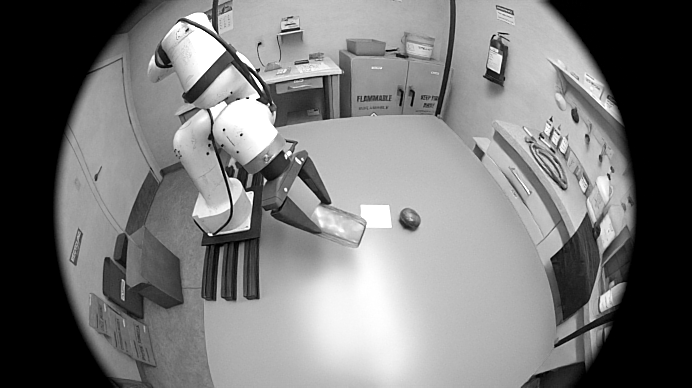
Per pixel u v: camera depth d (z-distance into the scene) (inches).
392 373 11.93
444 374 11.20
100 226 22.11
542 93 22.76
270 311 15.20
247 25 38.98
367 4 40.78
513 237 18.93
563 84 11.03
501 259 17.38
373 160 26.81
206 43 5.62
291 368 12.22
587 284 6.05
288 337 13.90
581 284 7.69
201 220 16.11
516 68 27.75
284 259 18.28
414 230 20.10
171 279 38.24
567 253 12.76
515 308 13.67
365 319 14.95
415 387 10.85
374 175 25.00
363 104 56.45
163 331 31.60
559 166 19.51
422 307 15.31
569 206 13.83
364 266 17.88
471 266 17.29
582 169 15.74
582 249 9.34
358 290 16.52
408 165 26.26
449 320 14.31
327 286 16.76
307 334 14.15
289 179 12.31
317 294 16.31
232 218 17.35
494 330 12.84
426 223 20.59
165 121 54.04
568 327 7.55
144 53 18.78
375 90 53.20
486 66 36.18
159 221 55.83
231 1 26.21
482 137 54.37
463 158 27.79
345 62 50.45
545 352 7.83
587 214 12.64
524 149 20.45
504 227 19.89
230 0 25.48
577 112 11.05
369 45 43.94
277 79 40.56
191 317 37.07
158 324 32.42
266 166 11.37
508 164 26.05
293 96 66.64
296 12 40.20
